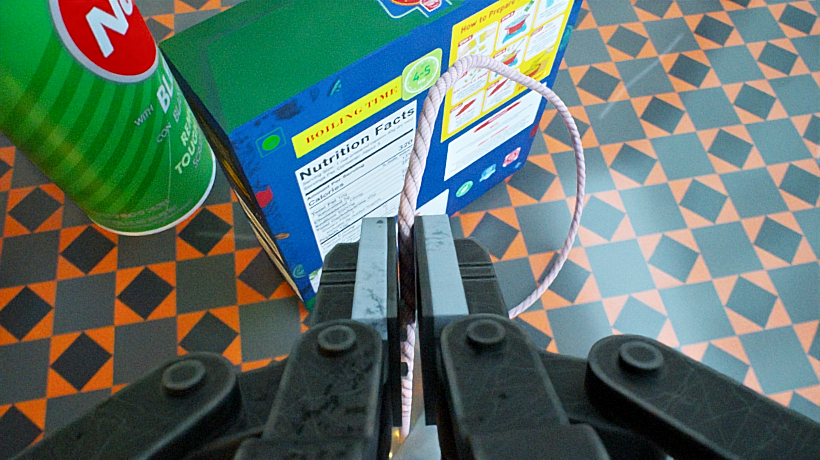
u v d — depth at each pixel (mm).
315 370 70
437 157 209
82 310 247
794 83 307
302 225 183
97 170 214
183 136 238
